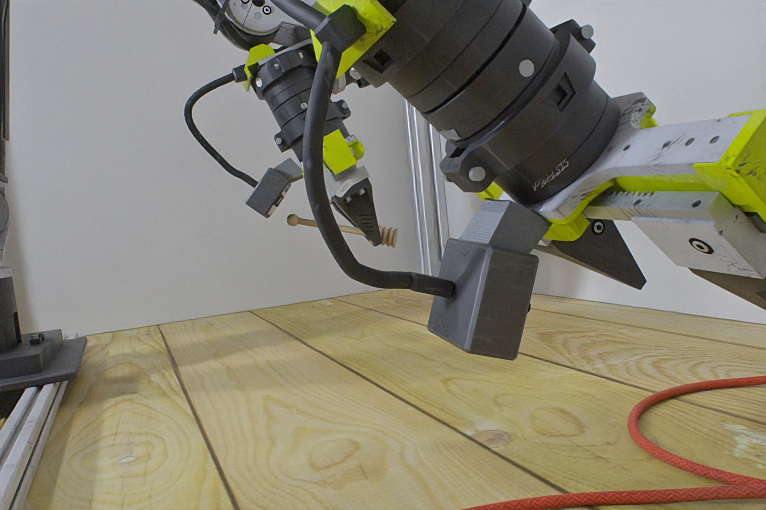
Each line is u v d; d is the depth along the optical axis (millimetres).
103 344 764
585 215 258
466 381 448
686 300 591
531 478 285
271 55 599
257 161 924
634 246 642
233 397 469
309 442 359
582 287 723
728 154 183
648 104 247
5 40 558
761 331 501
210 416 428
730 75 522
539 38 232
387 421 381
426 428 362
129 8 854
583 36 250
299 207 949
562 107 232
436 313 273
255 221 925
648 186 224
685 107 566
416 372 486
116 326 859
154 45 867
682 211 202
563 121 231
